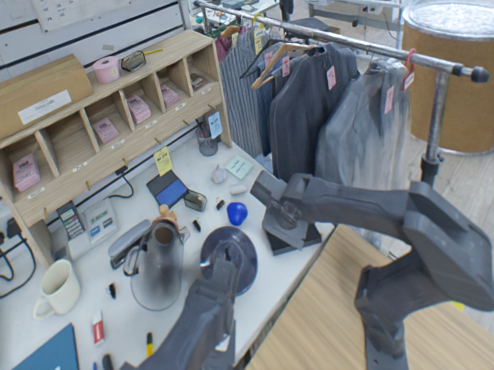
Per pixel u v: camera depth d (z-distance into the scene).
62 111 0.724
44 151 0.709
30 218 0.719
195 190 0.984
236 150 1.114
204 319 0.439
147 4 0.986
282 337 0.597
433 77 1.754
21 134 0.667
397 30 2.778
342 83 1.094
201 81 1.037
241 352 0.616
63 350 0.646
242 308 0.671
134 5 0.959
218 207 0.896
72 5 0.838
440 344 0.549
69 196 0.769
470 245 0.390
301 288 0.666
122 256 0.820
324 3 3.032
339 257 0.709
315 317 0.616
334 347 0.571
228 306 0.488
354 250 0.716
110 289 0.744
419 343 0.555
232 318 0.506
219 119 1.030
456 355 0.533
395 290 0.476
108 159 0.818
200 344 0.407
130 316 0.696
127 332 0.669
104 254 0.843
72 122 0.899
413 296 0.455
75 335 0.682
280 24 1.108
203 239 0.830
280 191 0.620
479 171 1.699
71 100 0.741
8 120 0.659
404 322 0.585
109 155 0.817
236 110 1.382
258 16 1.222
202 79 1.036
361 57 2.987
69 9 0.836
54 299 0.697
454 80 1.676
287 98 0.945
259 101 1.261
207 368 0.545
